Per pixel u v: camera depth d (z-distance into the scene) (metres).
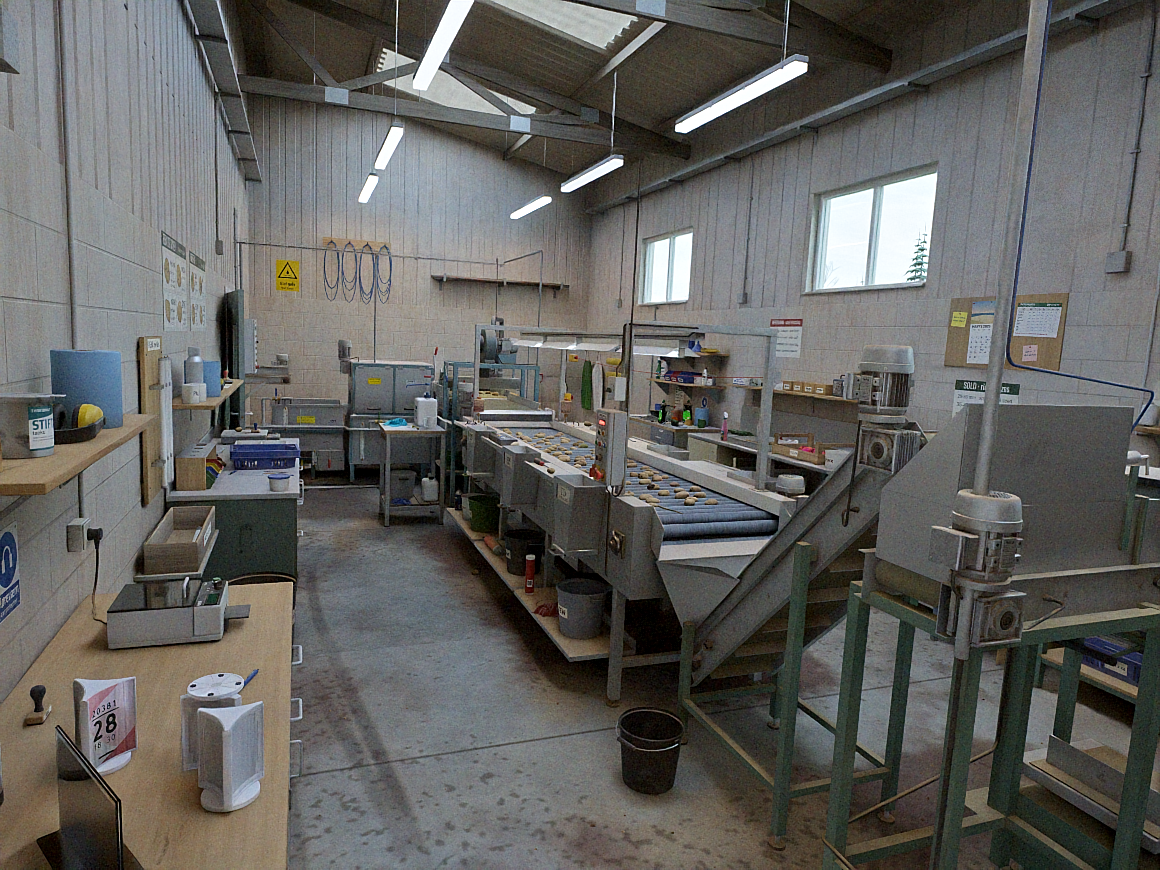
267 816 1.313
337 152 10.279
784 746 2.584
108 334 2.649
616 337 4.548
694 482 4.401
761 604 2.840
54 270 2.063
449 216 10.926
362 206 10.488
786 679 2.571
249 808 1.332
